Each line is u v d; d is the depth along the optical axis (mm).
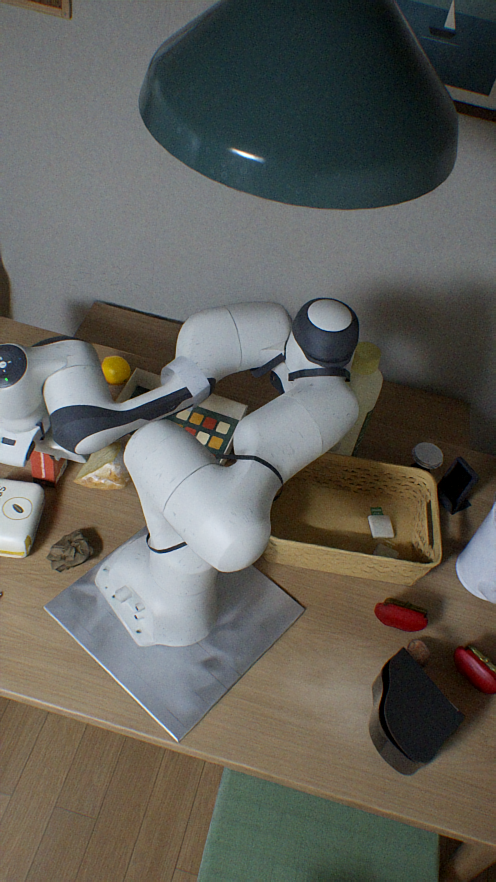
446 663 1325
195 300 2246
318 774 1172
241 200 1970
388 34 711
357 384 1437
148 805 1769
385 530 1475
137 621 1275
